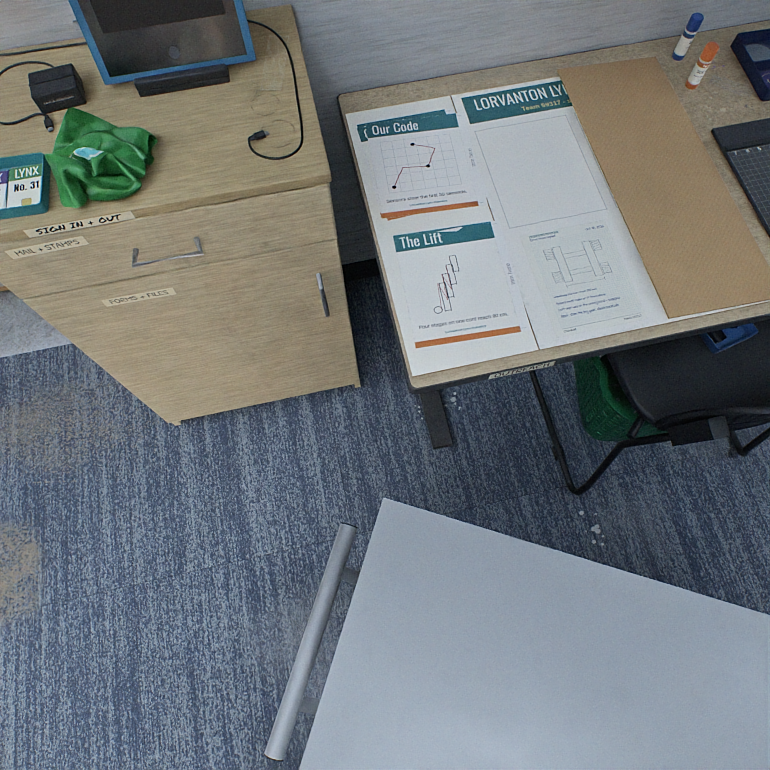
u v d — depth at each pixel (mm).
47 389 1798
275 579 1588
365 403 1772
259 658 1517
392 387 1790
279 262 1086
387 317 1879
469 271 1074
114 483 1689
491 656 523
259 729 1457
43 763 1435
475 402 1770
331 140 1362
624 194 1111
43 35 1005
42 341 1853
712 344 1307
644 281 1063
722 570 1586
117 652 1525
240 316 1230
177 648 1527
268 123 939
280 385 1606
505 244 1095
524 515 1645
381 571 551
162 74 942
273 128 935
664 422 1143
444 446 1682
